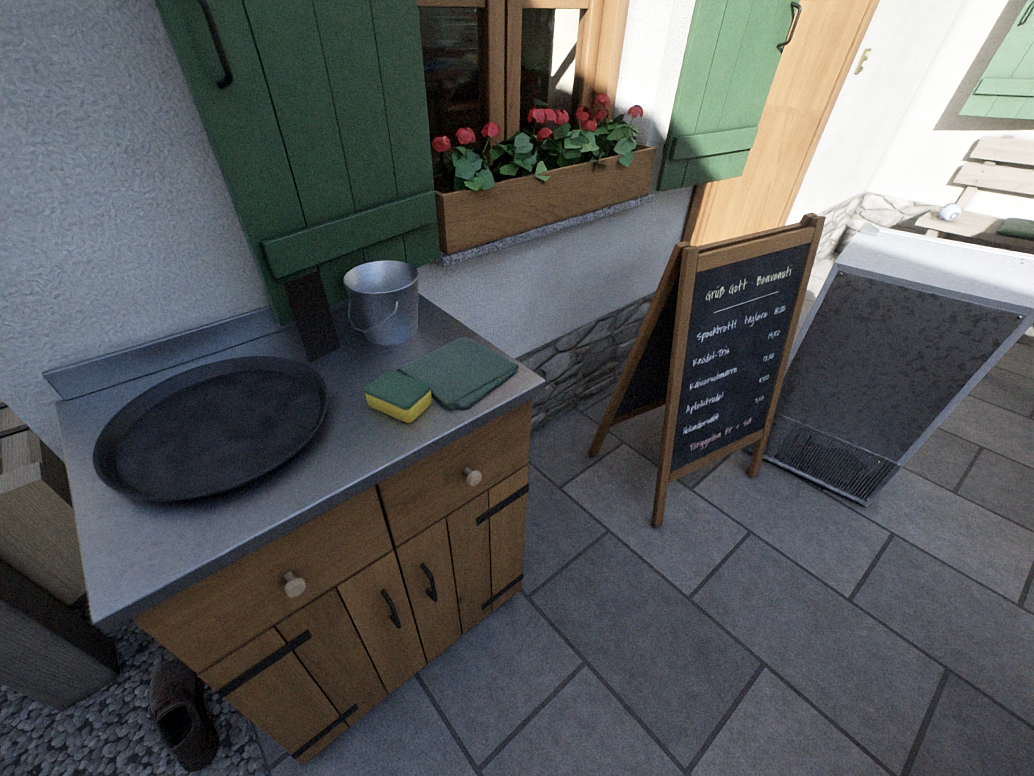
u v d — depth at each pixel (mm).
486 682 1309
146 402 812
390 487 782
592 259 1723
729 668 1345
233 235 927
